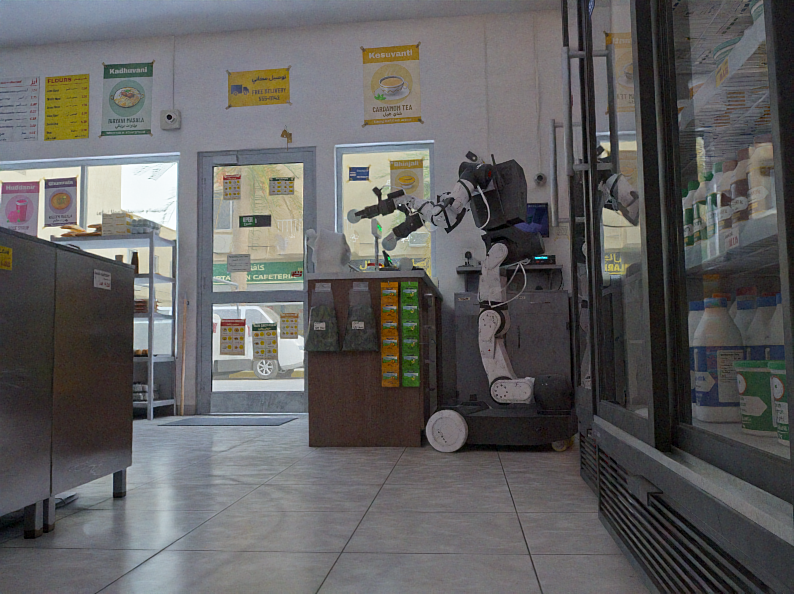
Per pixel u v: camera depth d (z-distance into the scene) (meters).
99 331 2.296
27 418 1.870
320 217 5.831
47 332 1.978
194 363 5.854
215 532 1.971
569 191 2.530
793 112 0.666
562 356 5.092
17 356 1.831
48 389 1.976
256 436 4.263
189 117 6.025
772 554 0.707
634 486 1.268
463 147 5.744
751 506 0.766
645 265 1.270
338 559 1.698
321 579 1.549
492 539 1.858
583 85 1.922
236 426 4.869
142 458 3.408
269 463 3.205
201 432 4.521
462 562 1.659
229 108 5.991
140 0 5.486
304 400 5.761
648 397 1.270
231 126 5.977
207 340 5.889
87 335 2.214
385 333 3.733
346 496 2.445
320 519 2.111
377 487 2.600
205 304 5.914
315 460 3.277
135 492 2.561
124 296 2.490
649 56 1.284
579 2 1.941
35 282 1.924
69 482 2.080
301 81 5.939
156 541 1.882
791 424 0.658
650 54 1.284
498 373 3.628
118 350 2.435
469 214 5.697
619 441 1.496
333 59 5.923
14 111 6.206
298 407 5.760
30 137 6.170
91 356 2.238
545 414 3.477
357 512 2.197
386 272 3.777
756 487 0.861
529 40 5.752
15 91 6.220
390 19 5.879
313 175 5.896
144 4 5.551
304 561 1.685
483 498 2.377
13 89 6.224
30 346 1.892
